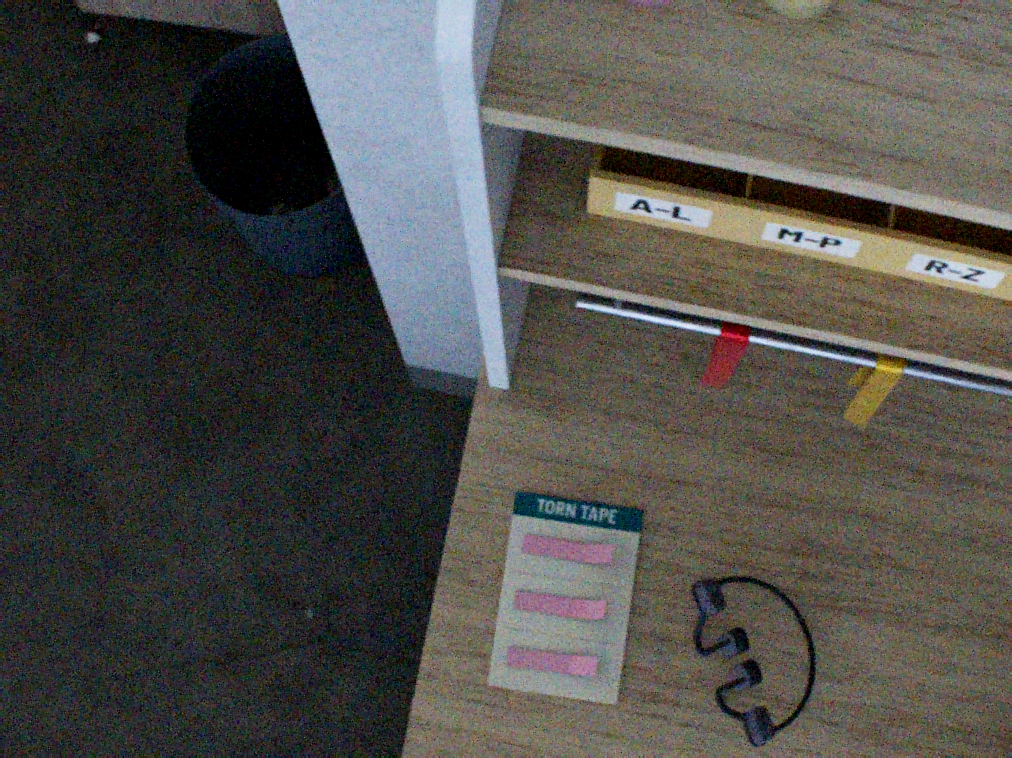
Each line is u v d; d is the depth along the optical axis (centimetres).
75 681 210.2
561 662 118.6
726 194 95.3
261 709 208.1
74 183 228.6
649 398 123.7
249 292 222.8
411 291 173.3
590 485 122.3
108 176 228.6
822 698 117.2
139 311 223.0
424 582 211.4
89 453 218.1
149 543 214.5
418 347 197.3
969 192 70.0
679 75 72.1
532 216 96.1
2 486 217.6
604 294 96.1
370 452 216.2
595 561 119.8
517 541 121.2
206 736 207.6
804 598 119.2
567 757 117.2
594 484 122.3
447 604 120.5
